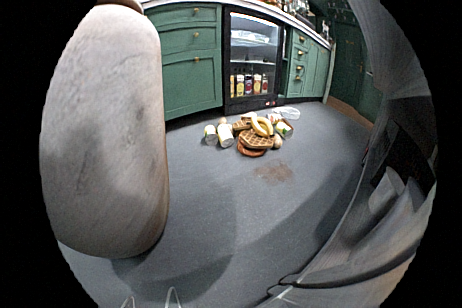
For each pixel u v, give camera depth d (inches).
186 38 20.49
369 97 51.98
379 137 16.23
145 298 4.97
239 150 25.63
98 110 2.40
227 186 19.73
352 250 5.71
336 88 89.47
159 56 6.49
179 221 14.65
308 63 43.30
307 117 43.29
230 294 8.13
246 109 41.67
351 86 73.55
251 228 14.59
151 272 8.30
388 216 3.10
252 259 11.49
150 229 8.01
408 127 7.28
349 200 16.12
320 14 52.06
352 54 56.92
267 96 43.00
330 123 41.48
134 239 5.88
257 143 23.35
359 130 40.80
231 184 20.05
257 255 11.85
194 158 24.55
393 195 4.94
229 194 18.60
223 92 35.12
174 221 14.53
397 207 2.38
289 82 44.30
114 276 4.88
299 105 54.55
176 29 17.77
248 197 18.24
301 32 32.09
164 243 11.86
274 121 34.76
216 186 19.65
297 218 15.26
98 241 2.51
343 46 60.50
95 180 2.70
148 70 5.05
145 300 4.72
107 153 3.32
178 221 14.63
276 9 22.32
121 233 4.45
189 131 32.79
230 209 16.69
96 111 2.31
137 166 5.65
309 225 14.20
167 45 19.20
